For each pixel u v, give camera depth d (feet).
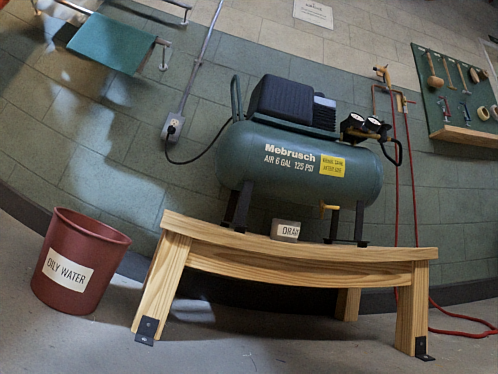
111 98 3.476
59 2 3.747
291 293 1.968
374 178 2.213
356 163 2.330
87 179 2.636
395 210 2.794
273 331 1.321
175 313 1.389
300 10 5.449
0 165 2.384
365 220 2.701
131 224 2.386
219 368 0.743
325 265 1.433
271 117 2.731
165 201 2.672
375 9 6.030
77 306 0.916
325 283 1.321
